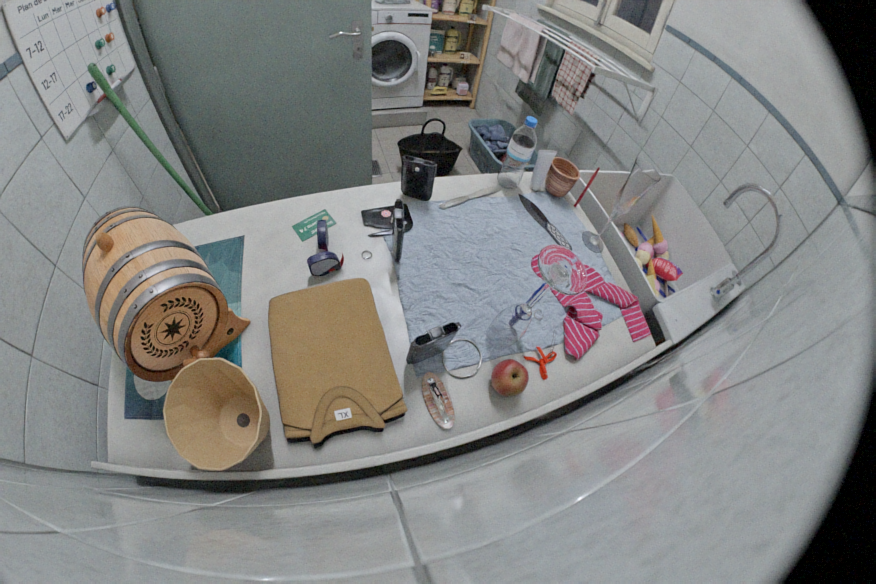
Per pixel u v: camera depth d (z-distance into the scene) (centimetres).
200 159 117.8
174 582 5.6
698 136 68.4
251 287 55.9
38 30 18.5
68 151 40.6
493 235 63.6
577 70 105.0
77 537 6.1
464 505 14.7
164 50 71.0
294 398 42.6
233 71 90.9
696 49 50.8
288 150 132.4
